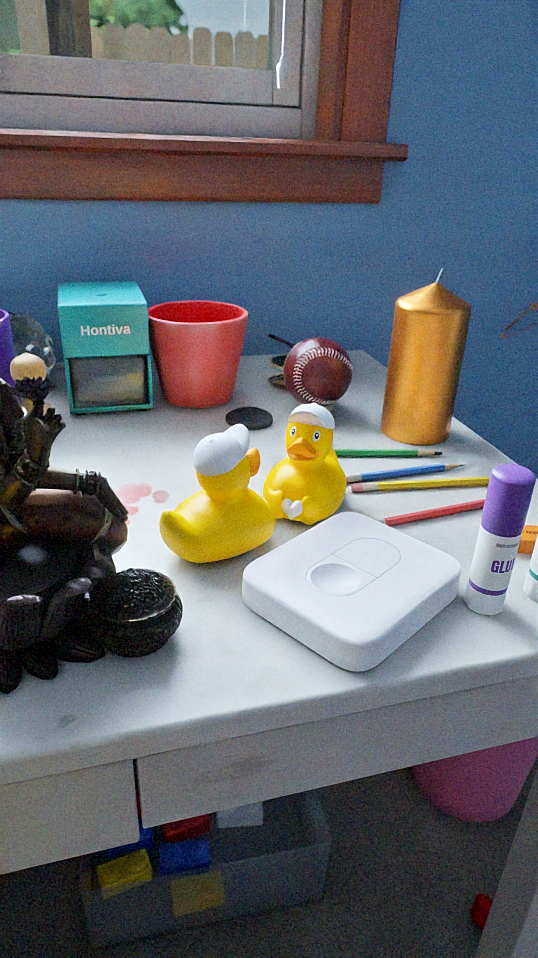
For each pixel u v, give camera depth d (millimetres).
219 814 1053
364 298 904
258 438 643
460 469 598
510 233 919
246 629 395
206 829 1051
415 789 1143
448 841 1060
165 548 469
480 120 835
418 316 587
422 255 898
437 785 1089
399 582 403
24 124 756
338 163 803
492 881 1005
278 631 394
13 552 341
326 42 783
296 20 788
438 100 810
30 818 361
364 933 933
